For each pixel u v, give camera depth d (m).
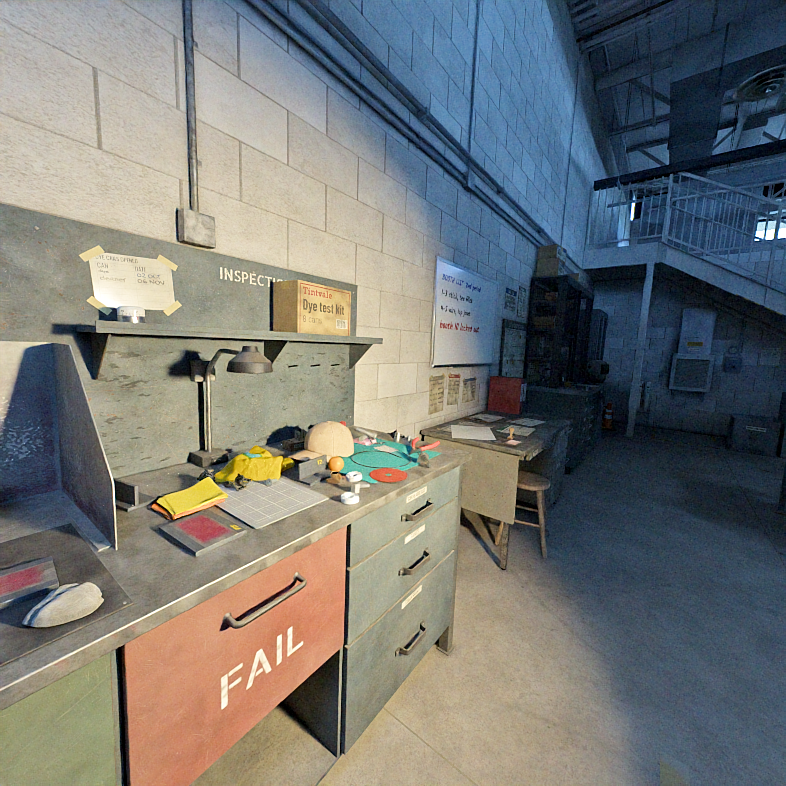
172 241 1.148
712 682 1.488
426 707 1.331
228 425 1.333
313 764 1.011
